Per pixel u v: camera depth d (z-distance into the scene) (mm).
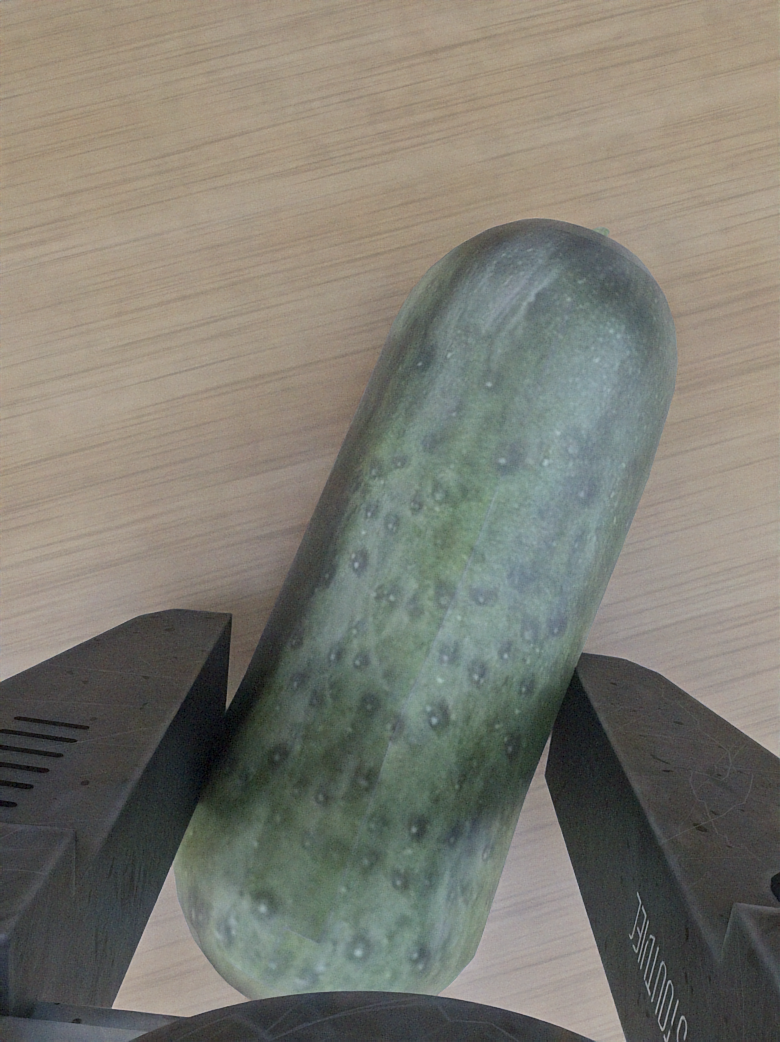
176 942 164
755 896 84
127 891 93
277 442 173
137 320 175
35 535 170
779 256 180
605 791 113
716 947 76
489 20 184
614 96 183
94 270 176
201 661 123
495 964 165
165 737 103
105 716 105
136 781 92
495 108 182
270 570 171
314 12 183
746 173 182
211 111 180
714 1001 74
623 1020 96
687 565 173
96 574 170
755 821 98
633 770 106
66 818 84
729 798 102
